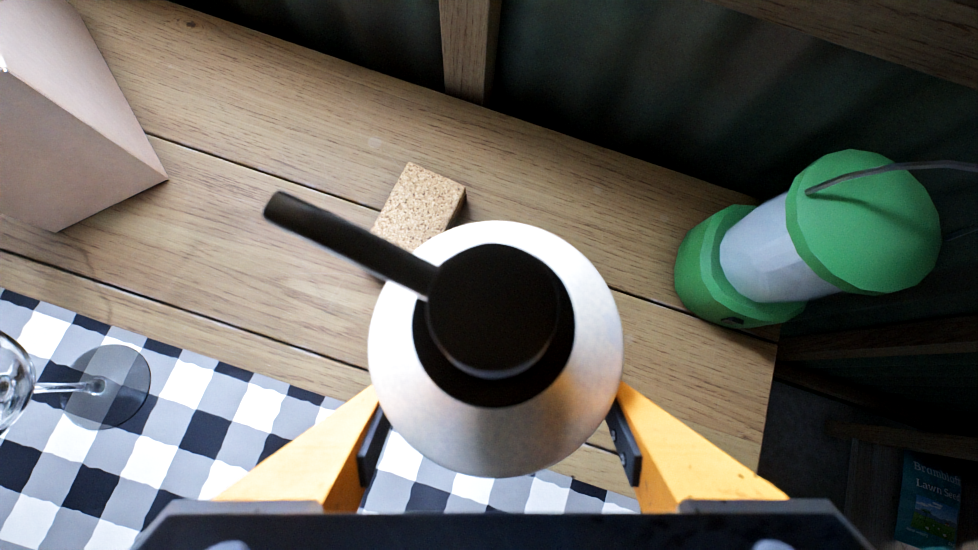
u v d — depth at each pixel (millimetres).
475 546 51
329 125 435
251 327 386
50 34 350
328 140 431
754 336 426
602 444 387
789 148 450
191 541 52
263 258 401
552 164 444
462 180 433
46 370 365
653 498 92
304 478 86
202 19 450
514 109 532
